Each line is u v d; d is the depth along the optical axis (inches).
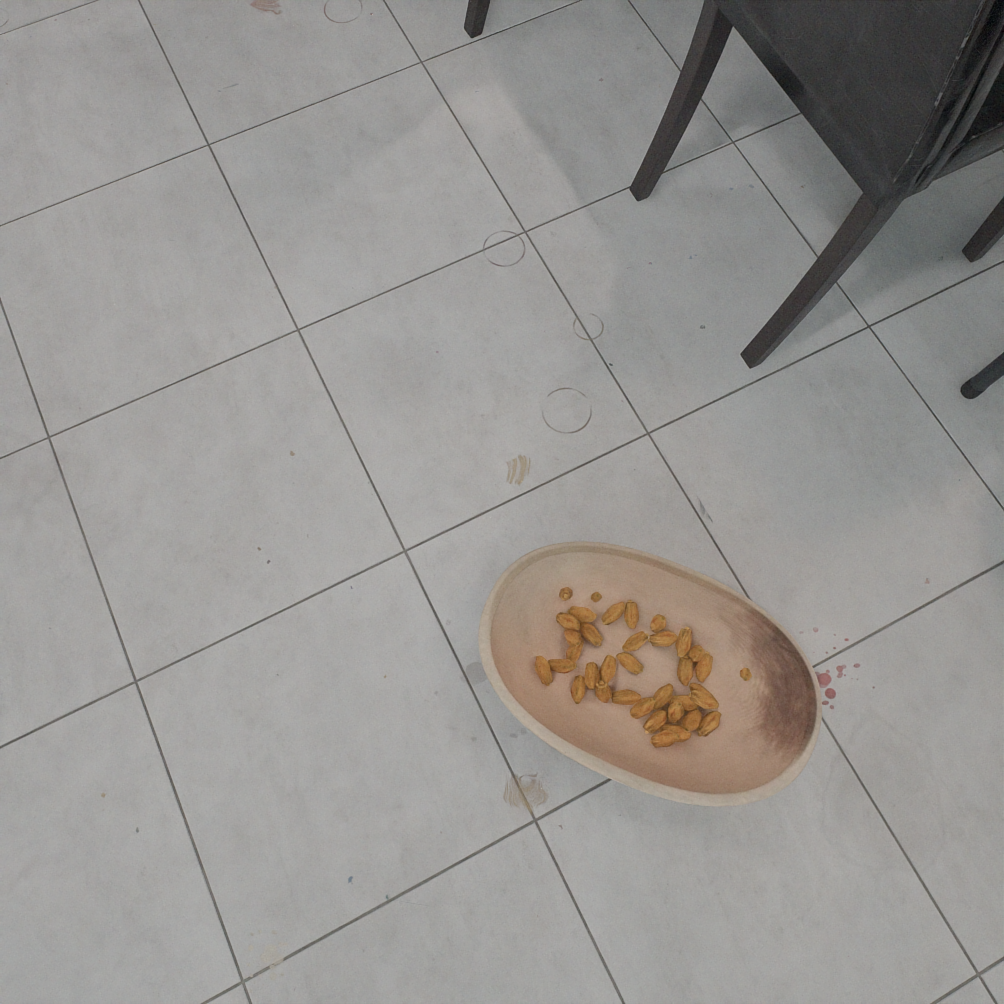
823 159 58.87
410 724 46.23
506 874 43.75
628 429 52.07
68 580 48.83
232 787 45.13
